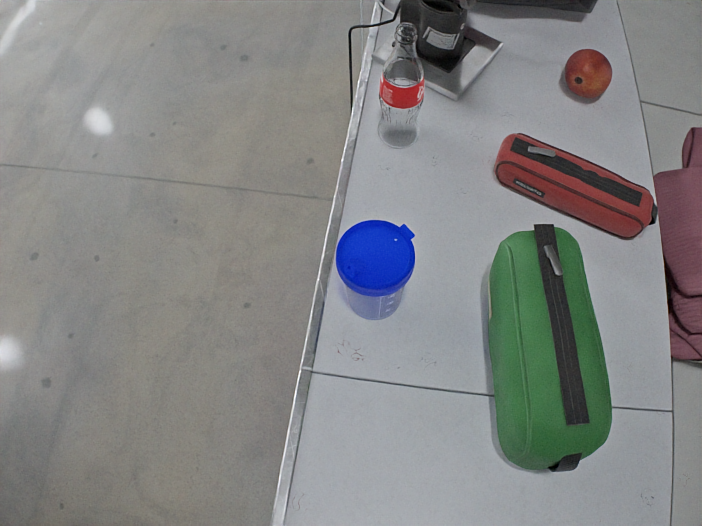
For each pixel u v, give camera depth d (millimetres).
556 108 754
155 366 1528
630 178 700
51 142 1913
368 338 609
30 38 2213
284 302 1613
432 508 526
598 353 481
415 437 559
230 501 1362
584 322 492
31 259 1690
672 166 833
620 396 571
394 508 527
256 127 1906
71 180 1829
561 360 471
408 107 651
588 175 635
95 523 1323
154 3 2260
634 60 944
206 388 1500
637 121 746
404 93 632
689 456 628
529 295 507
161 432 1443
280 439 1437
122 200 1783
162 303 1615
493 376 549
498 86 773
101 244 1710
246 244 1700
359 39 2100
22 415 1455
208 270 1662
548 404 453
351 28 828
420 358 597
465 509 525
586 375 464
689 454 629
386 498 532
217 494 1370
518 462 502
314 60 2050
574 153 718
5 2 2379
